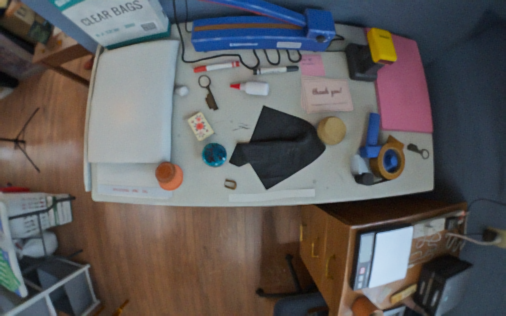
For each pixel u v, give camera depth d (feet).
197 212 4.271
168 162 1.683
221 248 4.241
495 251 1.208
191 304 4.187
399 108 1.852
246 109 1.895
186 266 4.226
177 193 1.870
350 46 1.776
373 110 1.892
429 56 2.325
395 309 1.717
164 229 4.258
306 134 1.851
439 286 1.386
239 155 1.875
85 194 4.289
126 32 1.685
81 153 4.326
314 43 1.725
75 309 3.184
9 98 4.422
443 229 1.805
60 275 3.274
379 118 1.763
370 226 1.818
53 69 2.495
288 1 1.762
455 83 2.026
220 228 4.258
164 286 4.205
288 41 1.721
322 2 1.722
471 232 1.718
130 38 1.807
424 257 1.795
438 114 2.506
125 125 1.703
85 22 1.331
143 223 4.264
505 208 1.187
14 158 4.335
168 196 1.860
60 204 3.860
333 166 1.874
